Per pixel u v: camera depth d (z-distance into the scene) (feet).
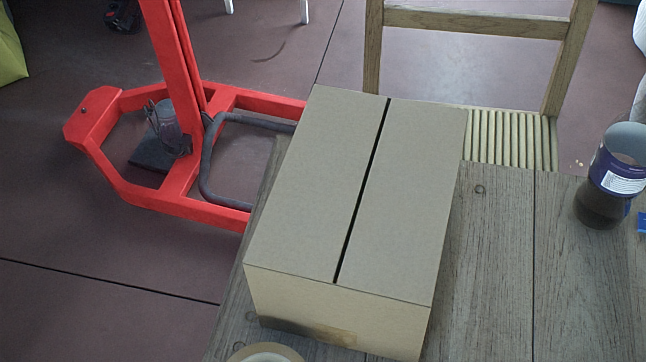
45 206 5.773
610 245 2.592
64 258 5.433
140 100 6.265
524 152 4.079
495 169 2.849
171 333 4.983
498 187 2.788
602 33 6.910
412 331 2.089
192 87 5.411
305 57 6.850
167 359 4.856
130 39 7.134
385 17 3.953
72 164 6.062
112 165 5.671
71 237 5.560
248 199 5.738
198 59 6.893
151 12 4.553
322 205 2.152
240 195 5.768
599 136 6.034
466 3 7.303
